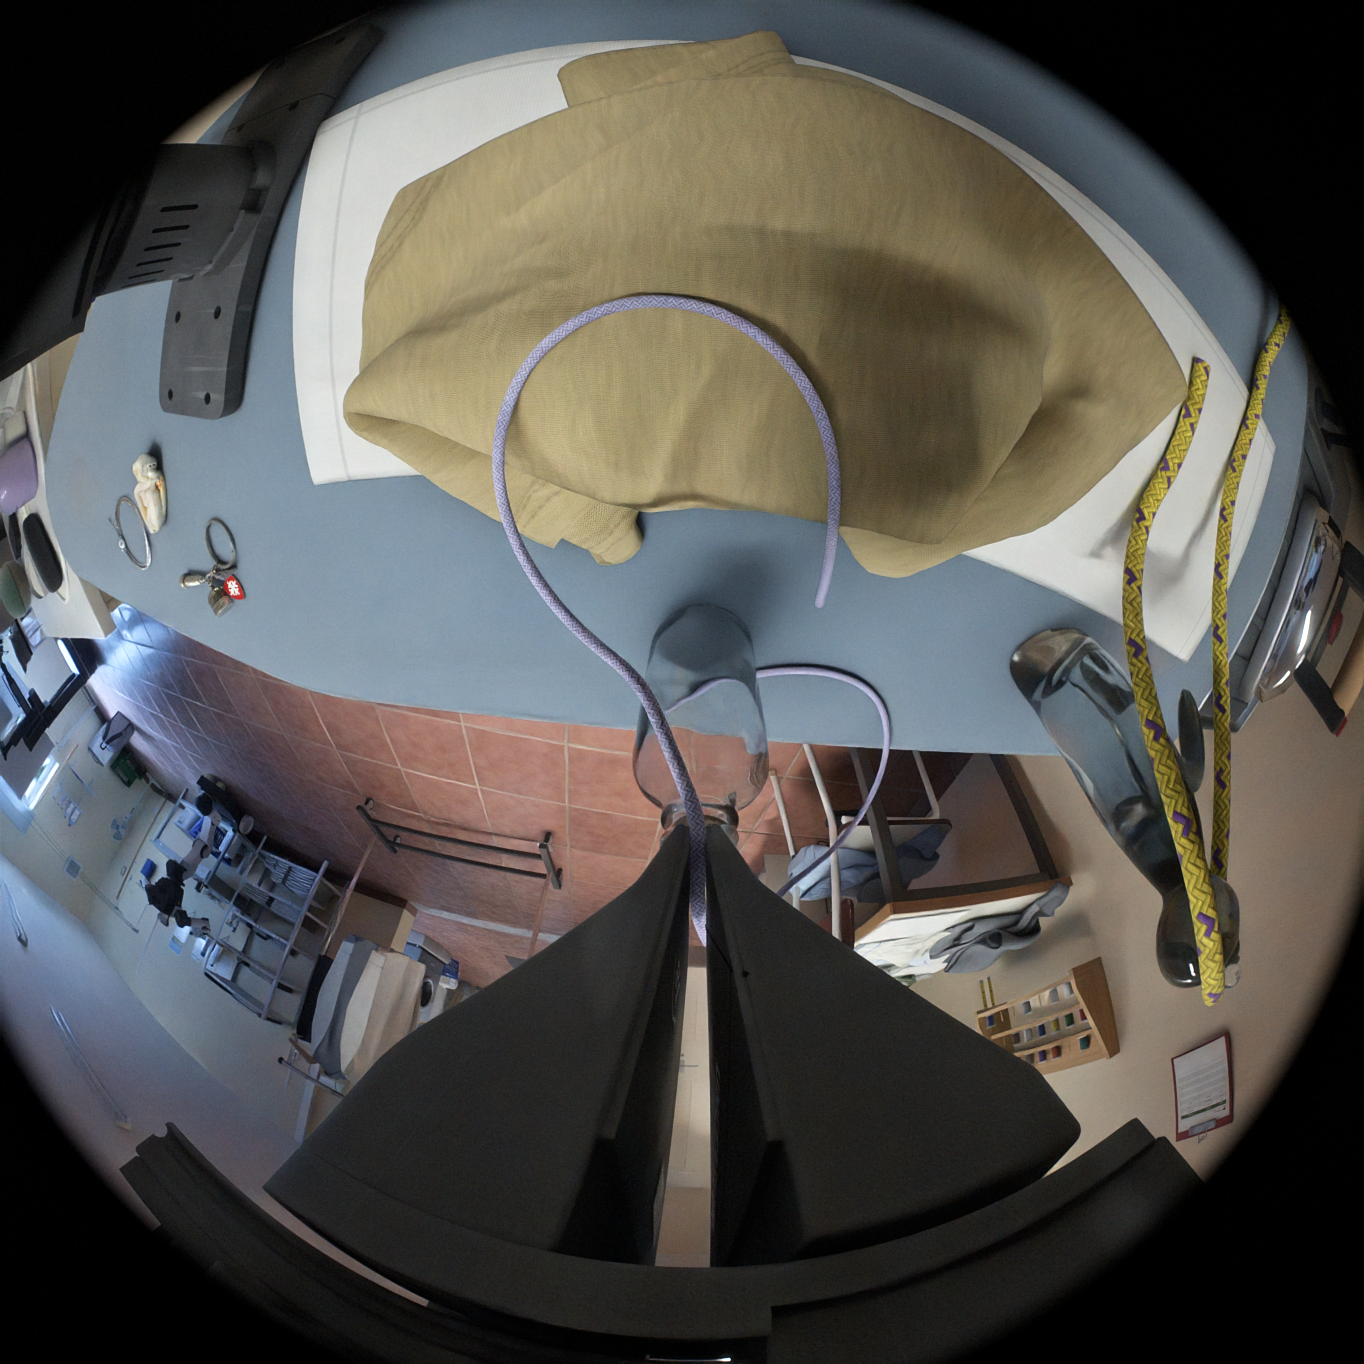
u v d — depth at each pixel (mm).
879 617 155
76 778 1960
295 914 2644
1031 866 862
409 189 54
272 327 81
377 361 79
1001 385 64
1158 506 82
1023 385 63
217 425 104
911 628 156
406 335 79
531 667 187
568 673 188
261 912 2864
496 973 5309
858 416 82
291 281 70
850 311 65
